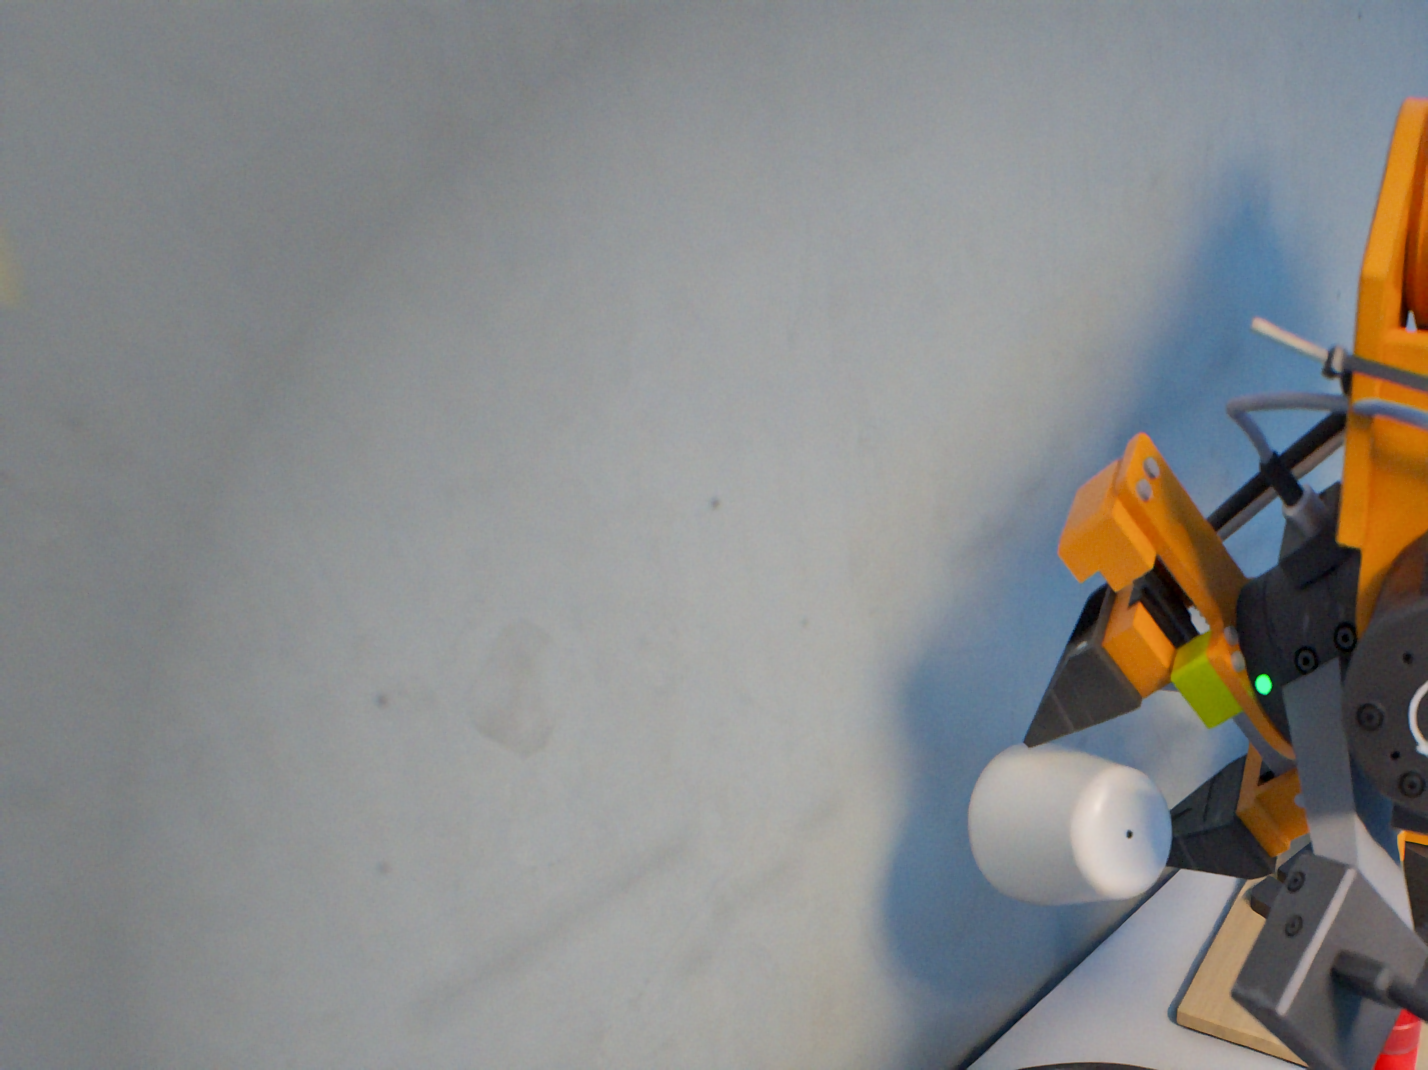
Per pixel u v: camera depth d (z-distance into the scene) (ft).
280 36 0.994
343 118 1.030
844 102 1.384
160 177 0.969
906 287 1.544
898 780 1.833
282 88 1.001
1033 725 1.491
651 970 1.579
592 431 1.277
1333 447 1.301
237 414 1.032
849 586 1.632
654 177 1.239
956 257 1.592
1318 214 2.235
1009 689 1.972
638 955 1.554
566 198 1.177
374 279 1.075
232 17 0.976
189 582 1.043
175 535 1.027
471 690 1.265
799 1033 1.844
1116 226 1.816
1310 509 1.255
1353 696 1.075
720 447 1.407
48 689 1.006
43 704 1.007
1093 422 1.922
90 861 1.059
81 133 0.943
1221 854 1.536
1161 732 2.393
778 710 1.605
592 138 1.178
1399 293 1.103
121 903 1.084
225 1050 1.187
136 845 1.077
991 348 1.696
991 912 2.135
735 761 1.576
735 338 1.375
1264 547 2.478
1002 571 1.866
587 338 1.240
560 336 1.217
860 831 1.804
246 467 1.047
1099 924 2.446
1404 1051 1.367
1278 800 1.482
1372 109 2.261
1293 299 2.262
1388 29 2.215
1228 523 1.405
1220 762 2.630
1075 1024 2.188
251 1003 1.191
